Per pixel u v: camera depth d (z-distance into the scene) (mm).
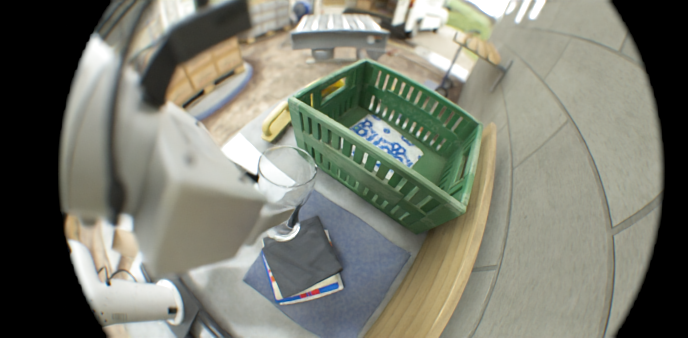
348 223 412
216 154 90
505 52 761
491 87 798
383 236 408
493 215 312
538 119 270
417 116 502
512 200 271
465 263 207
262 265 324
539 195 196
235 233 80
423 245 399
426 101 2118
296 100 316
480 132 369
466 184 282
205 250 59
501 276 184
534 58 337
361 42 1366
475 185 327
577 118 131
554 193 160
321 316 291
